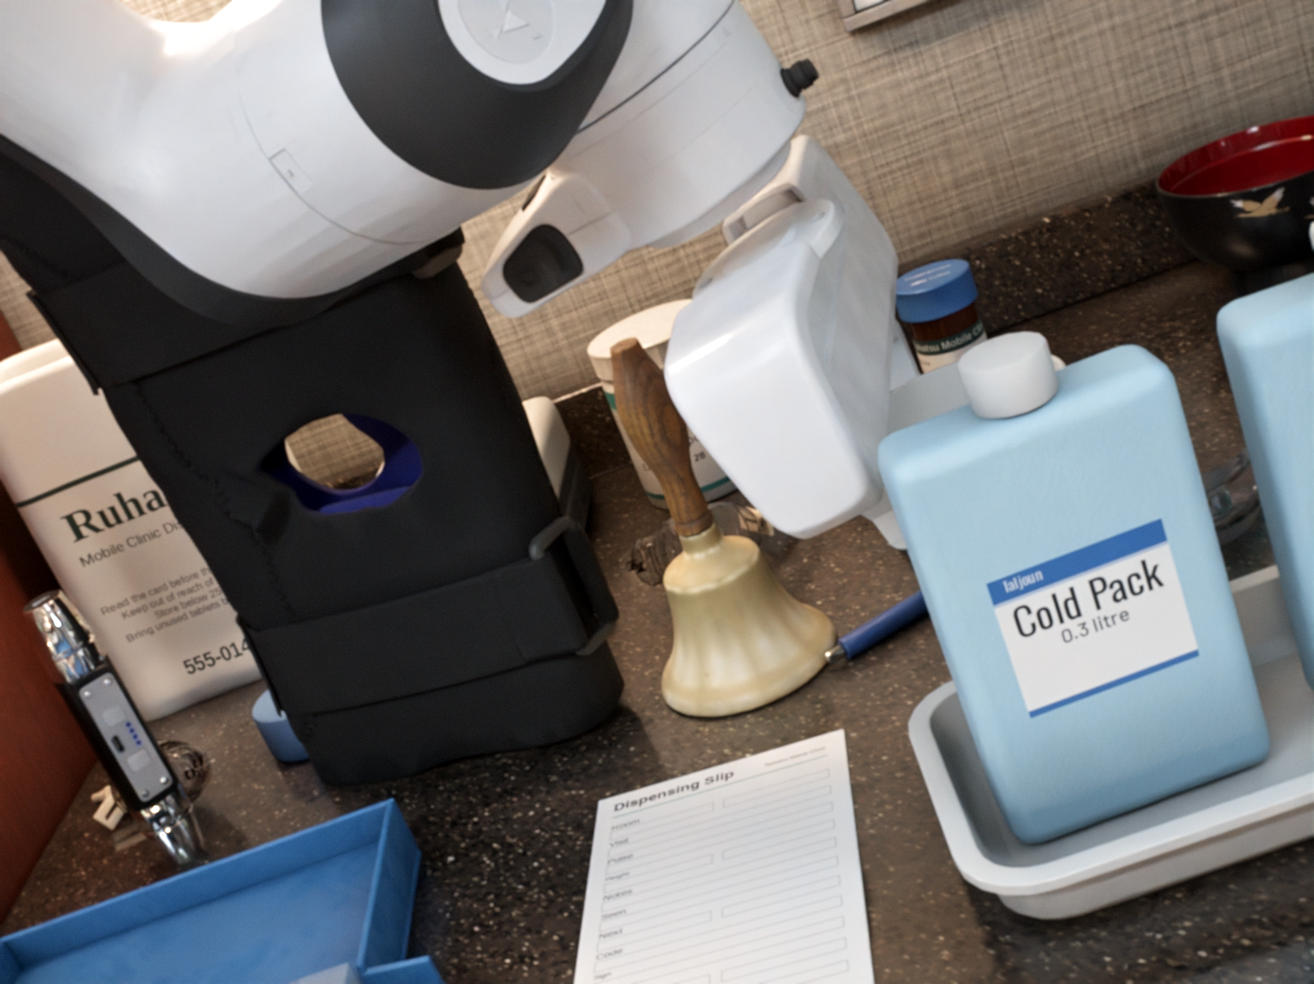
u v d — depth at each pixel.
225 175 0.467
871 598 0.713
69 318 0.655
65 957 0.655
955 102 0.926
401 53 0.418
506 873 0.619
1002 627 0.477
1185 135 0.935
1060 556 0.470
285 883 0.645
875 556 0.749
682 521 0.666
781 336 0.491
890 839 0.549
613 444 0.978
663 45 0.503
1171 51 0.917
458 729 0.700
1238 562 0.626
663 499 0.891
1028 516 0.465
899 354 0.640
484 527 0.652
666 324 0.872
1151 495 0.466
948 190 0.945
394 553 0.665
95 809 0.815
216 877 0.652
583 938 0.560
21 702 0.829
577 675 0.679
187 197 0.483
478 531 0.654
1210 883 0.471
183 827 0.718
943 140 0.934
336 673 0.698
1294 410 0.461
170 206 0.489
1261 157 0.894
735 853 0.572
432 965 0.542
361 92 0.419
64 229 0.636
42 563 0.901
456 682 0.683
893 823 0.556
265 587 0.692
